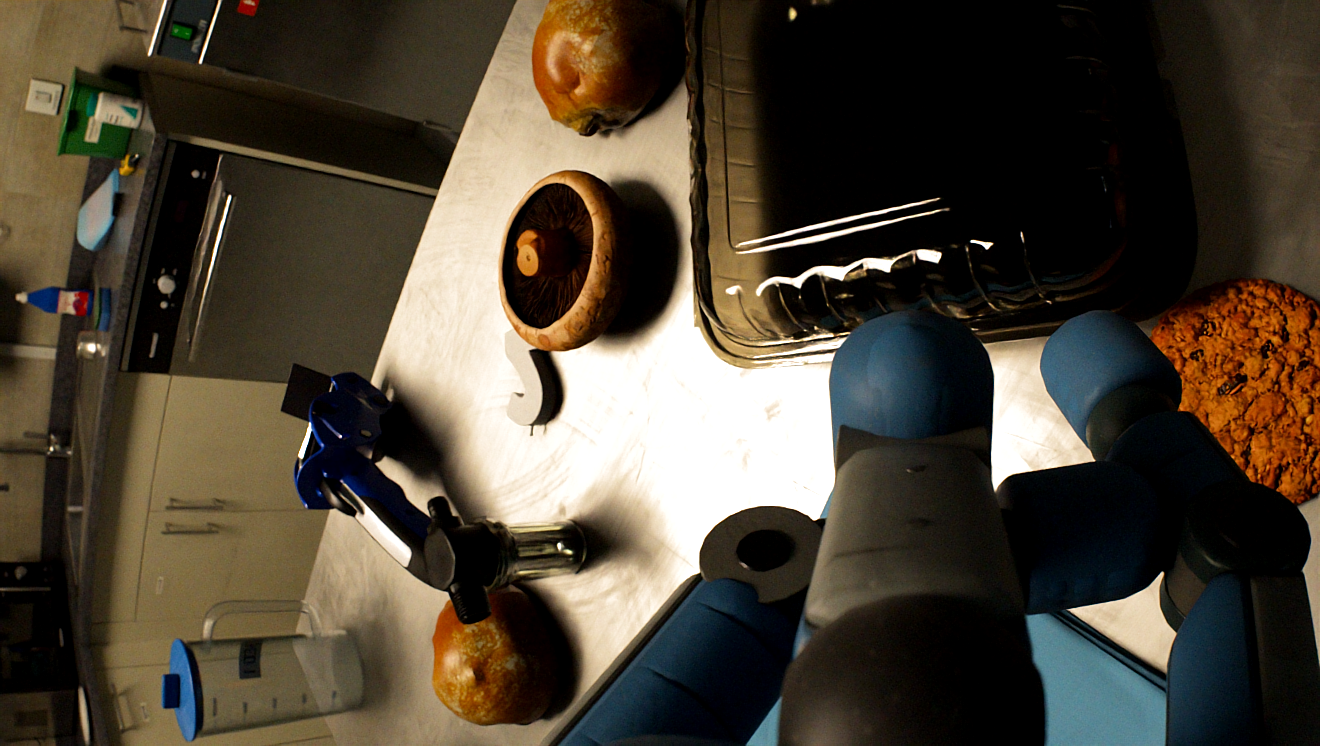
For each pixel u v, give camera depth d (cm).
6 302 196.5
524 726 52.0
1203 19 26.2
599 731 10.3
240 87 211.2
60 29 171.6
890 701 5.2
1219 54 25.8
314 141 197.2
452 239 63.5
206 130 166.8
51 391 218.0
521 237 46.9
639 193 48.4
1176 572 11.2
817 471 37.9
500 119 60.3
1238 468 11.5
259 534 226.2
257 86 214.2
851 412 11.0
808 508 38.0
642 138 48.7
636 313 47.6
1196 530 10.6
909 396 10.4
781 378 39.9
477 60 178.5
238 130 177.5
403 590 64.8
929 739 5.0
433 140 243.0
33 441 221.0
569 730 10.5
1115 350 14.3
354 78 163.4
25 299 186.9
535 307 48.5
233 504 215.2
